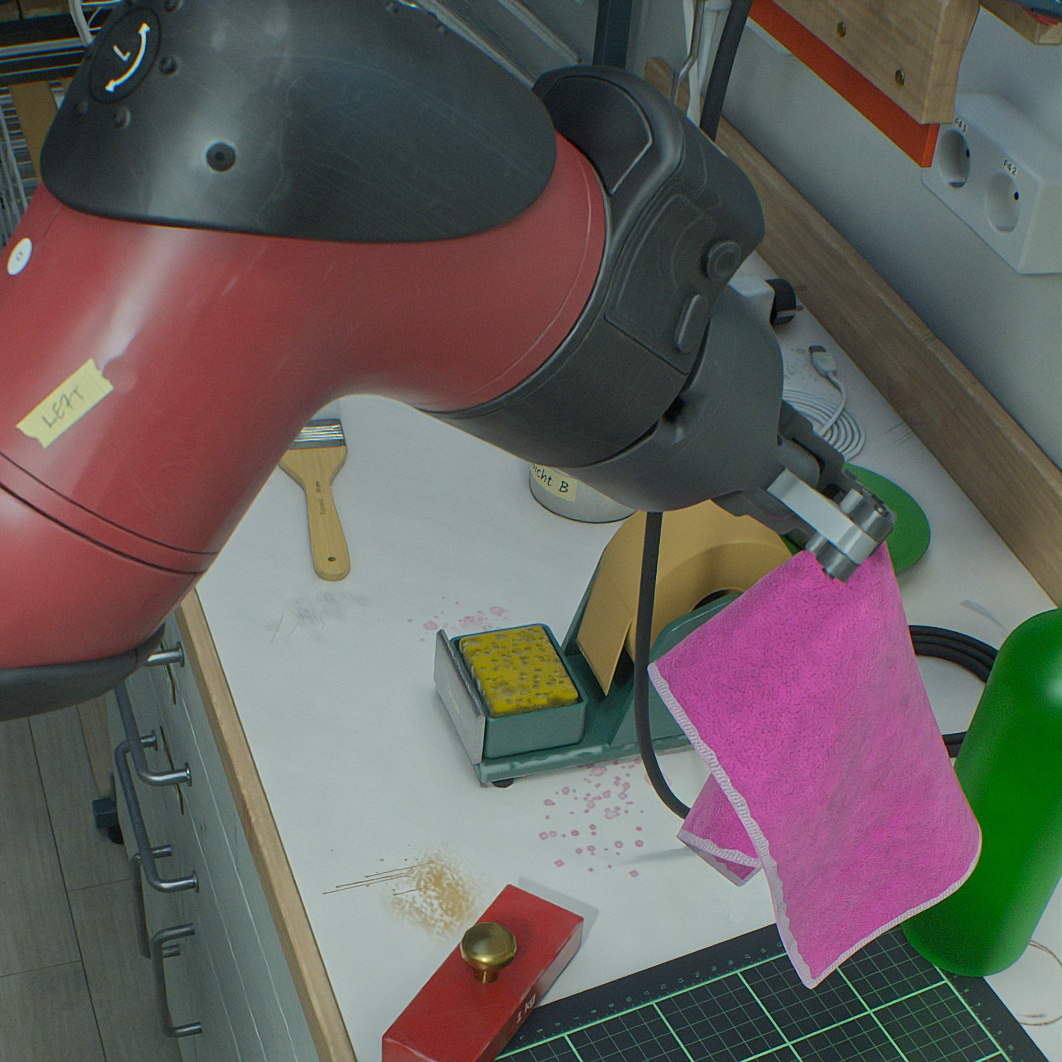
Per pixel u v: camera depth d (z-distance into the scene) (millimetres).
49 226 389
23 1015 1975
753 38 1414
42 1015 1976
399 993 901
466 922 935
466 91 391
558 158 426
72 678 426
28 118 1901
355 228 381
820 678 662
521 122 407
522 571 1130
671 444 502
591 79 454
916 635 1102
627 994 906
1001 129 1068
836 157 1337
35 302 389
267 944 1077
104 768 2141
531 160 408
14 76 3649
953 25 746
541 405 463
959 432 1210
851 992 914
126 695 1340
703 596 962
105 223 379
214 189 367
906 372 1259
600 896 952
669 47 1568
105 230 379
